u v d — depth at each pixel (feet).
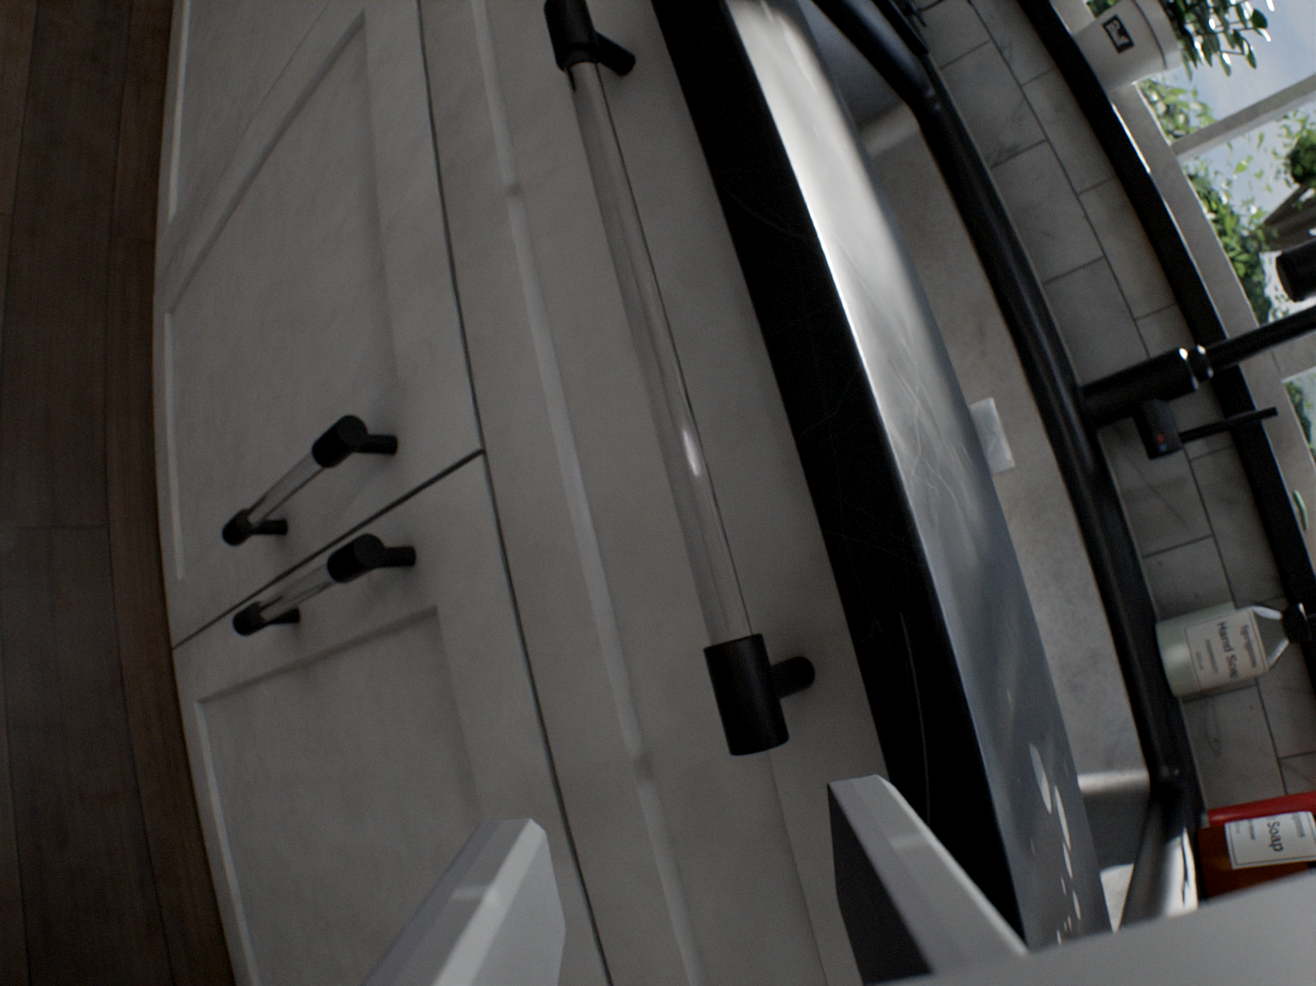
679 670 0.948
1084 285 2.370
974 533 0.800
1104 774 1.934
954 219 2.279
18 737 2.060
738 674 0.702
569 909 1.031
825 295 0.722
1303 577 1.866
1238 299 2.308
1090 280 2.356
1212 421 2.107
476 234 1.209
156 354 2.535
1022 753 0.705
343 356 1.530
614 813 0.981
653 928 0.934
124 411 2.712
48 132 2.714
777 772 0.828
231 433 1.973
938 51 2.688
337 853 1.549
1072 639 2.025
